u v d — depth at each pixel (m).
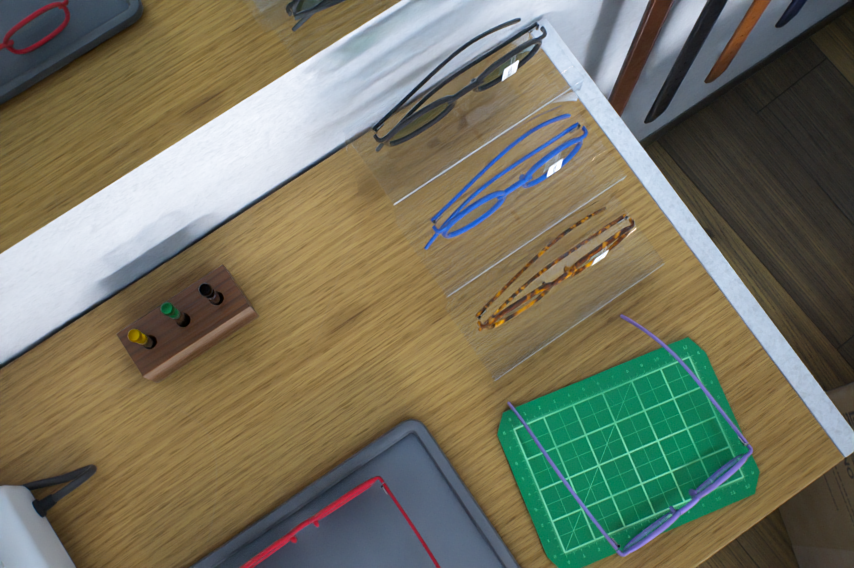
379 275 0.956
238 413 0.931
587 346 0.944
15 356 0.948
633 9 1.171
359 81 0.880
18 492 0.876
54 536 0.891
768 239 1.911
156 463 0.923
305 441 0.927
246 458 0.924
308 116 0.879
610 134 0.982
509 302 0.871
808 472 0.924
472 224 0.848
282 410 0.932
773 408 0.934
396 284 0.954
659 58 1.437
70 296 0.904
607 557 0.909
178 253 0.972
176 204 0.871
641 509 0.914
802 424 0.932
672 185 1.930
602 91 1.404
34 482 0.913
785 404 0.935
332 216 0.966
